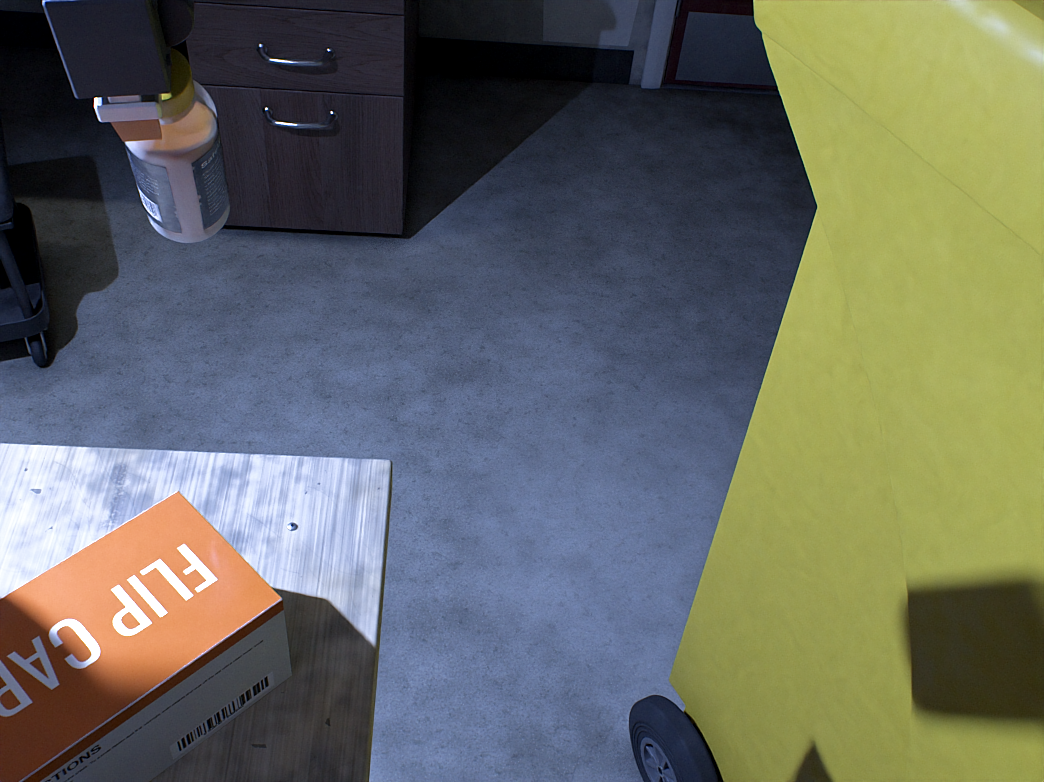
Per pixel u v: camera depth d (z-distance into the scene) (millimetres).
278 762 799
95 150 2709
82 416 2163
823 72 943
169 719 755
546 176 2770
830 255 1055
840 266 1018
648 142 2896
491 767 1757
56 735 695
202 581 775
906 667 1133
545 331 2409
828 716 1288
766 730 1426
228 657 764
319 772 796
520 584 1983
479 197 2696
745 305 2510
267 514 939
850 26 900
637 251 2606
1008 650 968
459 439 2193
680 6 2902
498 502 2099
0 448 965
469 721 1806
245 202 2470
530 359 2351
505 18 2929
